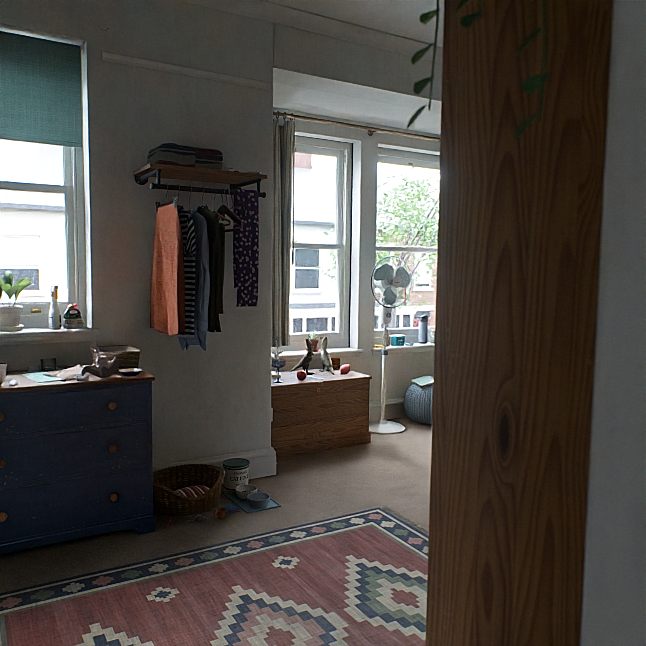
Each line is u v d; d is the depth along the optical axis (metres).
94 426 2.806
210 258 3.033
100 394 2.807
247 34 3.522
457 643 0.893
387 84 4.054
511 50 0.773
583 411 0.703
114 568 2.600
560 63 0.713
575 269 0.705
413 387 5.104
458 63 0.852
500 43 0.788
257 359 3.720
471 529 0.861
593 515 0.606
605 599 0.598
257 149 3.610
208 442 3.597
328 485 3.647
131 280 3.293
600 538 0.600
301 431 4.242
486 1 0.806
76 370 2.849
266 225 3.680
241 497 3.401
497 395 0.812
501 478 0.811
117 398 2.848
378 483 3.692
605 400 0.591
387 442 4.571
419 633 2.163
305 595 2.406
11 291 2.965
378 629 2.184
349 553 2.766
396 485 3.662
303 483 3.675
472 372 0.849
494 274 0.809
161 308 3.160
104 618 2.231
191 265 2.966
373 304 5.128
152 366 3.389
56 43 3.050
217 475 3.437
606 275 0.586
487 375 0.826
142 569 2.596
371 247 5.071
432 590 0.936
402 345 5.326
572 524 0.720
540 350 0.751
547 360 0.743
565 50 0.707
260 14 3.544
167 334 3.418
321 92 4.119
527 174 0.759
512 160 0.778
